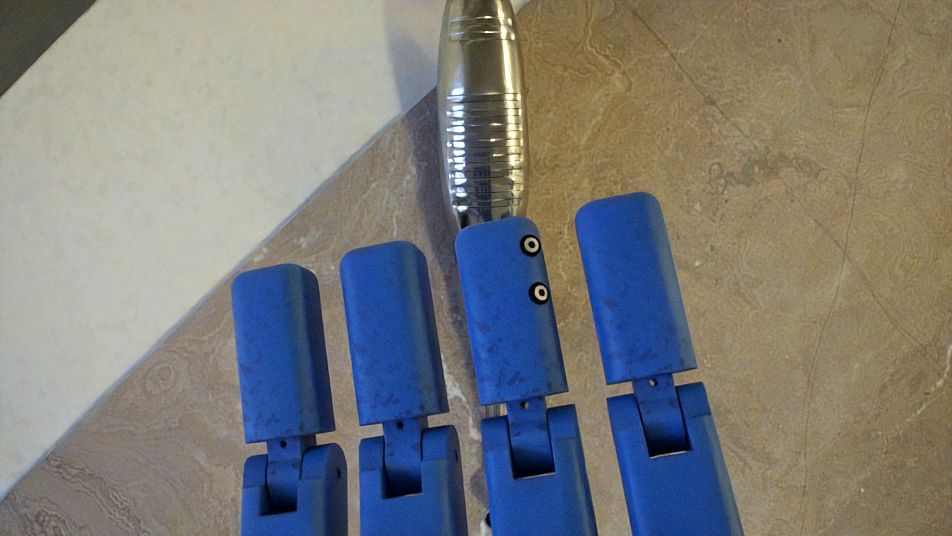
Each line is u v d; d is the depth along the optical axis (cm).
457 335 24.4
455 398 24.6
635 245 10.9
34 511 24.0
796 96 24.4
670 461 9.9
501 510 10.1
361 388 11.2
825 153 24.6
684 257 24.6
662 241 10.9
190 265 23.7
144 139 23.3
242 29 23.1
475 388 24.6
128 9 22.8
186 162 23.4
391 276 11.4
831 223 24.8
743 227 24.6
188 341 23.8
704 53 24.0
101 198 23.3
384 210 23.8
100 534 24.2
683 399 10.5
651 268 10.8
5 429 23.8
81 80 22.9
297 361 11.5
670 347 10.5
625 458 10.2
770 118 24.4
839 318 25.2
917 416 25.7
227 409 24.1
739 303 24.9
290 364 11.4
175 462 24.2
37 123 23.0
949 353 25.6
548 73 23.8
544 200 24.1
